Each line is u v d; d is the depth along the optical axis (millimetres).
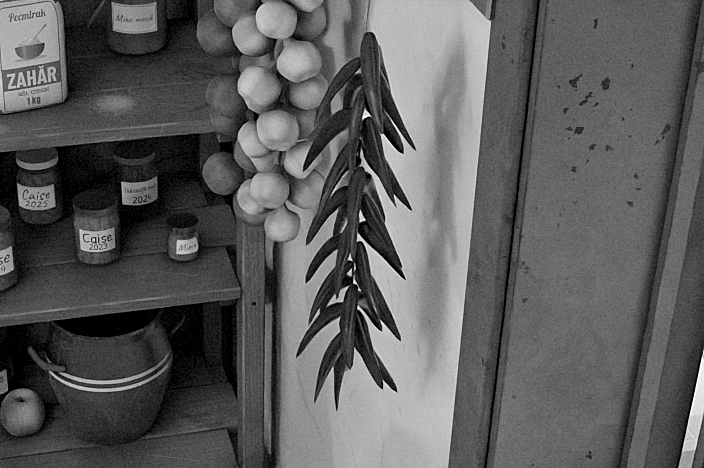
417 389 1507
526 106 1125
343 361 1377
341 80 1213
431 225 1399
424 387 1482
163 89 2009
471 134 1260
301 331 2031
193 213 2267
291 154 1557
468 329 1289
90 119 1917
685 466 3052
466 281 1280
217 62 2098
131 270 2114
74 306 2024
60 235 2190
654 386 1293
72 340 2192
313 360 1977
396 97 1464
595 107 1129
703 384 3316
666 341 1268
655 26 1106
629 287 1238
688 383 1321
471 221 1285
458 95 1281
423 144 1395
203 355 2547
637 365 1290
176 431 2358
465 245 1308
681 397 1328
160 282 2089
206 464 2289
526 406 1275
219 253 2167
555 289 1214
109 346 2191
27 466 2261
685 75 1139
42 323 2473
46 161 2161
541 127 1124
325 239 1830
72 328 2362
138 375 2227
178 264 2134
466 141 1274
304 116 1571
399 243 1512
